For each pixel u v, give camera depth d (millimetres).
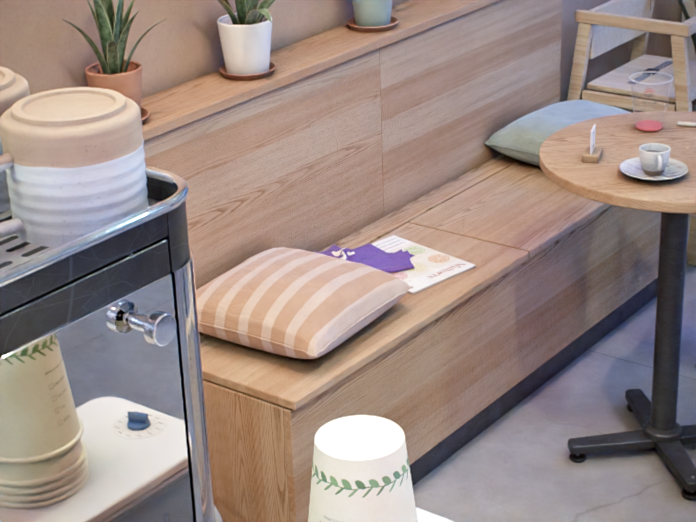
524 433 3624
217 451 3113
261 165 3365
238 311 3085
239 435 3052
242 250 3376
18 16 2904
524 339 3670
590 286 3906
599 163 3189
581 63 4511
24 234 1055
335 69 3510
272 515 3075
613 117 3475
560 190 3933
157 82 3256
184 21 3283
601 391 3805
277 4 3526
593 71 4896
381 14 3658
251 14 3236
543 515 3292
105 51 2994
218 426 3084
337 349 3122
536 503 3337
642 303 4247
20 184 1037
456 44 3910
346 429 1004
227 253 3336
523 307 3630
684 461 3389
